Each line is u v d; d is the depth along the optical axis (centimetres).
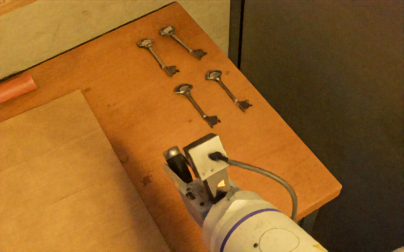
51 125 111.0
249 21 142.4
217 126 110.5
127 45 122.6
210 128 110.3
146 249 96.4
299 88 136.2
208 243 70.9
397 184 118.8
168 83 116.6
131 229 98.5
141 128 110.7
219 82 115.4
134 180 104.4
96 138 109.1
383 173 121.5
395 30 98.0
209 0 137.7
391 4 95.9
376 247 139.0
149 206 101.4
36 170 105.5
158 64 119.5
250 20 141.7
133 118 112.0
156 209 101.0
